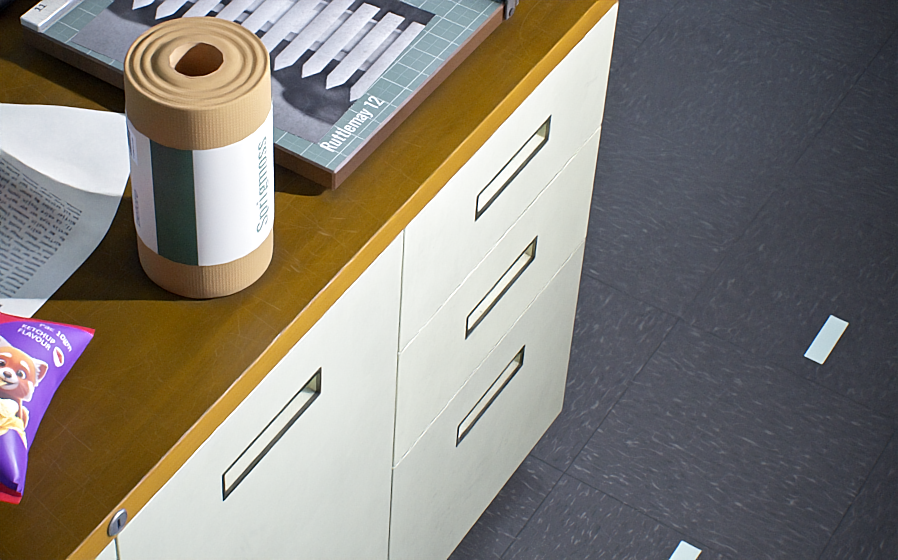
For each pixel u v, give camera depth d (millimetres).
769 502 2295
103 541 1361
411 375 1773
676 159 2735
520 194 1831
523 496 2293
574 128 1890
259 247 1496
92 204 1575
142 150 1418
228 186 1426
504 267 1877
